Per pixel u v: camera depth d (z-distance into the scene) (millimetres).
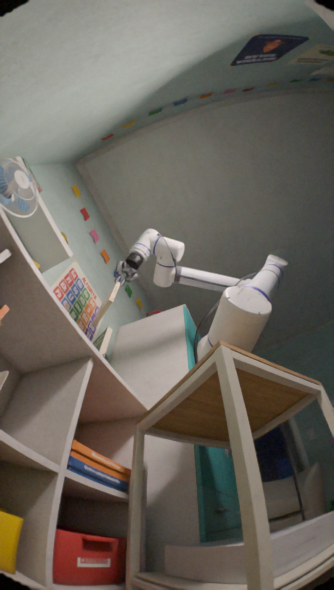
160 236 1157
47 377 648
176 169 1978
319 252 2405
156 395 1054
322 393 563
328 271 2537
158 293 2683
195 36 411
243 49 551
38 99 481
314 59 612
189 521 509
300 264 2493
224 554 212
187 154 1900
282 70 866
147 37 366
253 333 650
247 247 2395
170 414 631
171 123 1736
